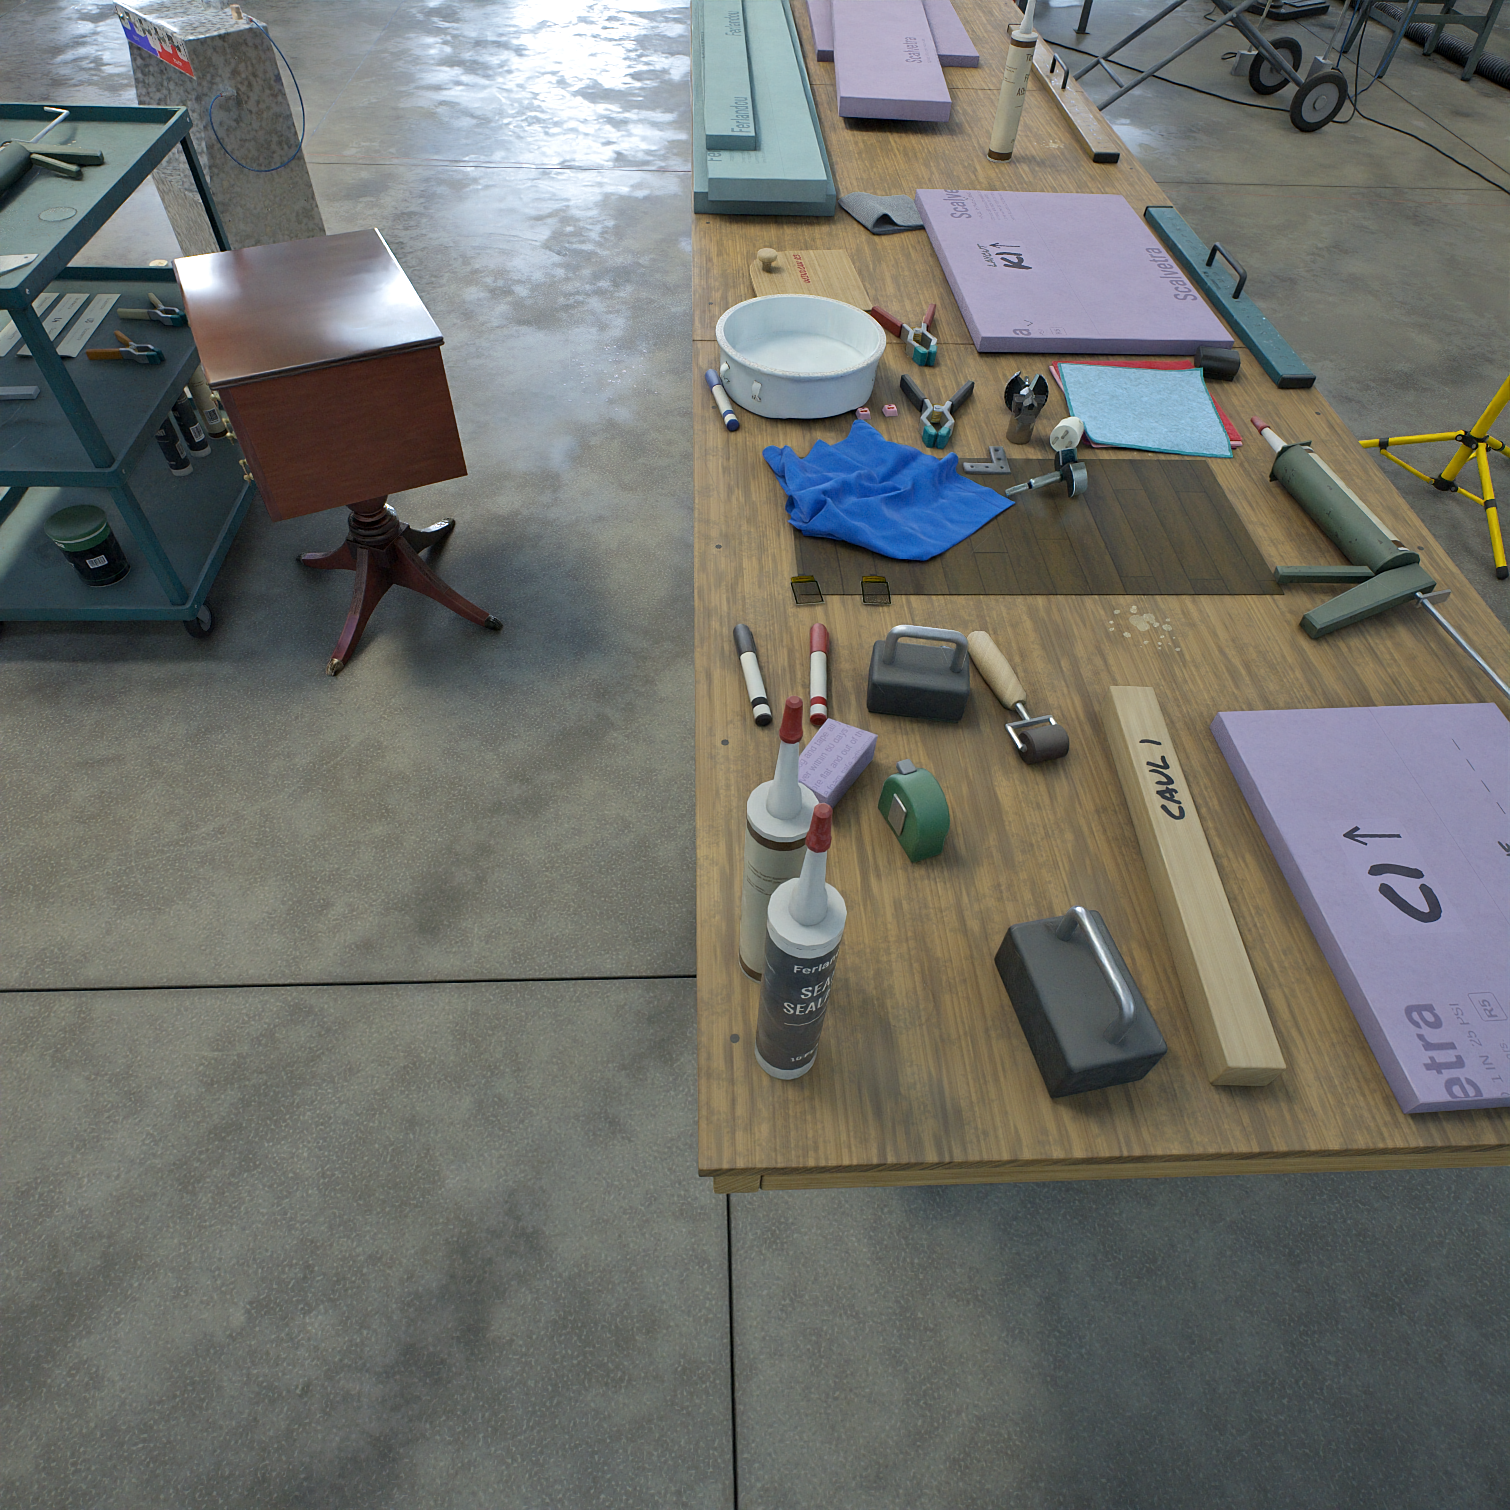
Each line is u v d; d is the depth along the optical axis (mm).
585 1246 1491
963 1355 1416
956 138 2080
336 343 1752
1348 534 1163
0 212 1855
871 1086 751
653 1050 1694
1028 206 1787
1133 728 950
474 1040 1694
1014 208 1778
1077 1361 1416
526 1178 1551
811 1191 1554
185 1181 1530
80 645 2272
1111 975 699
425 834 1967
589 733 2154
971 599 1122
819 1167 714
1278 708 1027
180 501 2430
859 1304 1454
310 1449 1318
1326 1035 792
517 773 2075
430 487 2712
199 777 2038
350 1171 1549
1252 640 1094
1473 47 5402
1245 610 1126
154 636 2300
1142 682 1045
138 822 1961
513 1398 1363
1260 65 5079
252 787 2027
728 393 1376
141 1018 1698
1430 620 1127
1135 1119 742
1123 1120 741
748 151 1785
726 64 2025
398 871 1908
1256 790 927
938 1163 718
